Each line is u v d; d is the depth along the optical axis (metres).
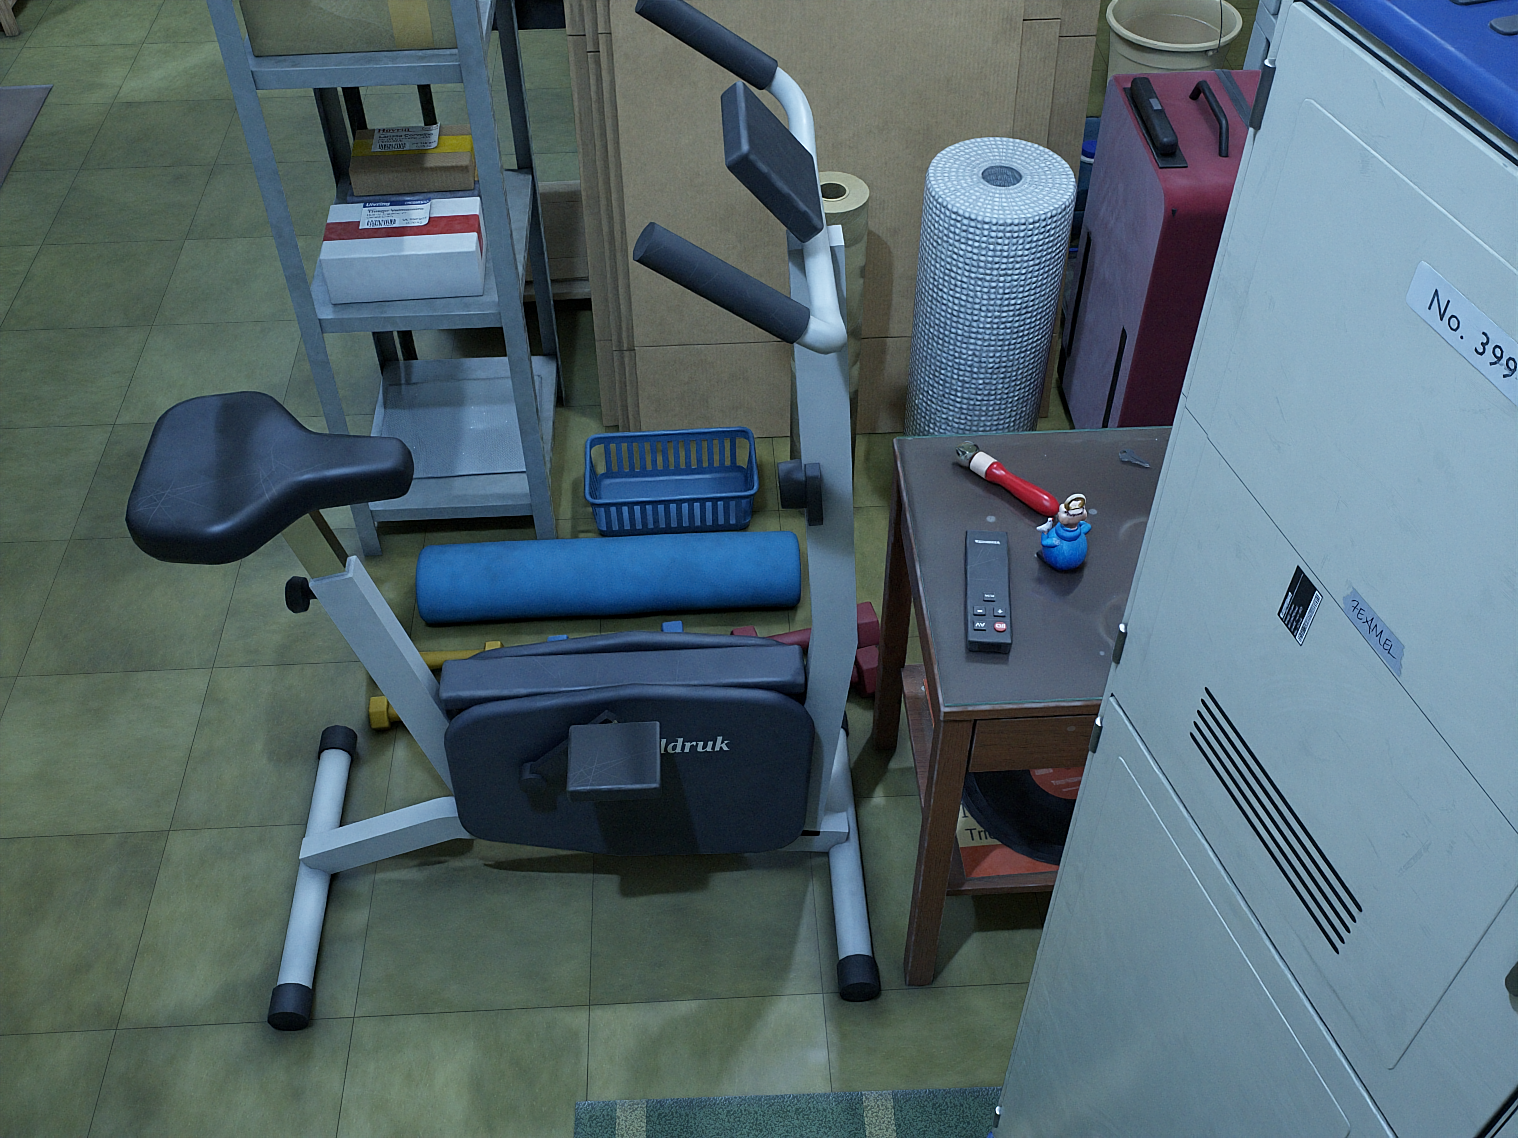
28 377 2.789
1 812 2.100
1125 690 0.993
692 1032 1.858
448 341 2.855
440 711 1.749
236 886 2.012
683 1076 1.818
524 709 1.701
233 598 2.386
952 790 1.589
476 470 2.447
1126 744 1.011
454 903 1.990
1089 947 1.161
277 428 1.494
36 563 2.445
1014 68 2.260
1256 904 0.888
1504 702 0.634
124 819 2.090
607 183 2.363
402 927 1.966
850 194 2.103
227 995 1.899
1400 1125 0.792
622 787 1.615
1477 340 0.598
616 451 2.531
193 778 2.138
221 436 1.486
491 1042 1.851
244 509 1.414
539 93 3.528
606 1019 1.871
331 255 2.079
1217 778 0.896
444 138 2.250
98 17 3.827
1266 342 0.741
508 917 1.975
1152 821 0.997
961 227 2.088
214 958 1.936
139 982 1.913
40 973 1.923
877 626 2.251
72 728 2.204
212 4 1.769
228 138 3.395
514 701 1.705
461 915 1.977
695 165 2.330
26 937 1.960
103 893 2.006
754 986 1.901
